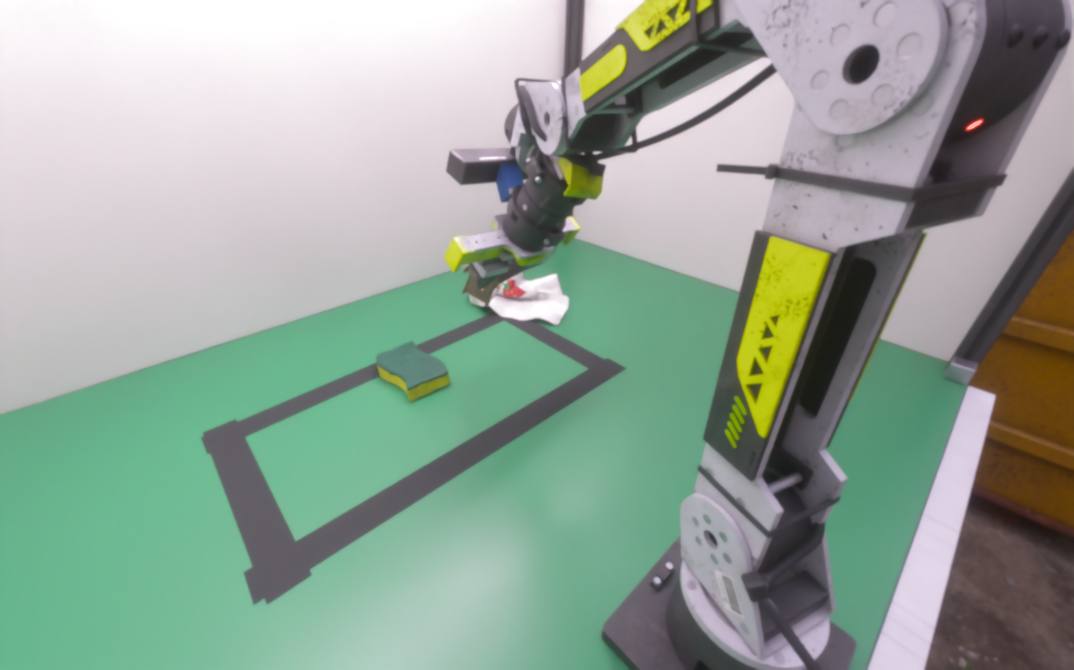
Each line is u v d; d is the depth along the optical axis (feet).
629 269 3.262
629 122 1.150
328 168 2.395
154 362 2.202
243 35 1.941
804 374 0.824
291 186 2.307
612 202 3.432
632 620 1.134
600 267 3.297
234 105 2.016
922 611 1.207
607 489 1.549
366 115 2.420
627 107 1.092
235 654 1.113
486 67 2.794
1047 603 3.810
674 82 1.003
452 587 1.256
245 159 2.125
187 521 1.442
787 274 0.620
